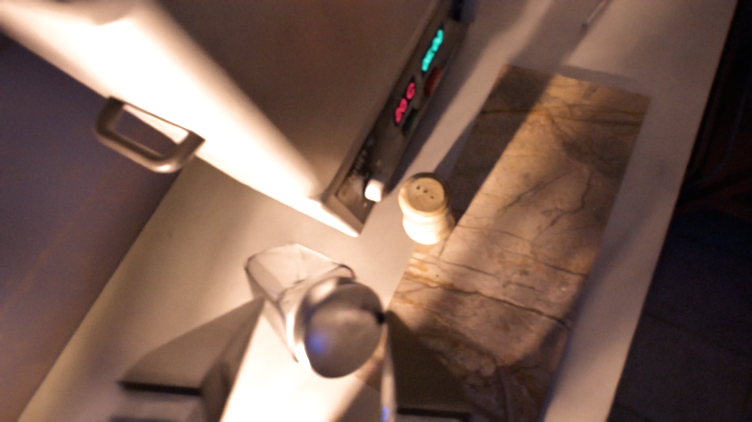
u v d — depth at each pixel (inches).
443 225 11.41
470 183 13.08
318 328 5.22
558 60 14.11
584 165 12.28
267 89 5.43
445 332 11.53
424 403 3.88
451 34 13.04
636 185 11.78
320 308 5.21
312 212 11.53
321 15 5.90
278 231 14.57
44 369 14.69
